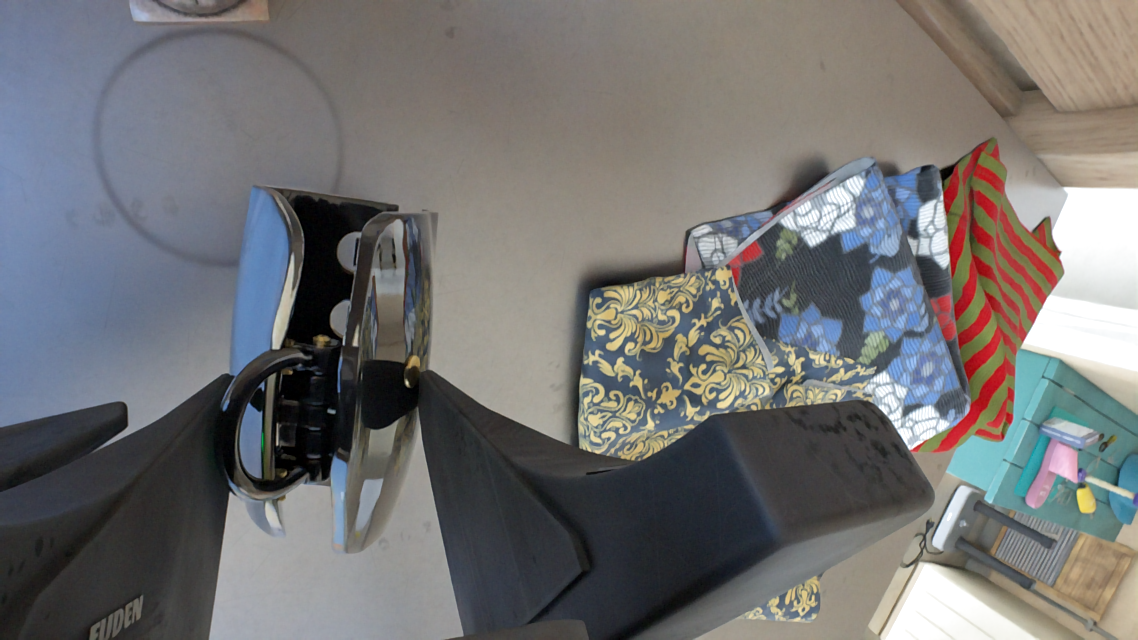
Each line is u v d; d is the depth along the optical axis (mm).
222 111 197
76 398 199
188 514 87
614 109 257
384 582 268
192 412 94
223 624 241
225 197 204
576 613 65
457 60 225
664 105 266
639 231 277
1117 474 1647
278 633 253
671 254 287
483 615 99
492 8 225
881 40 310
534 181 250
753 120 287
